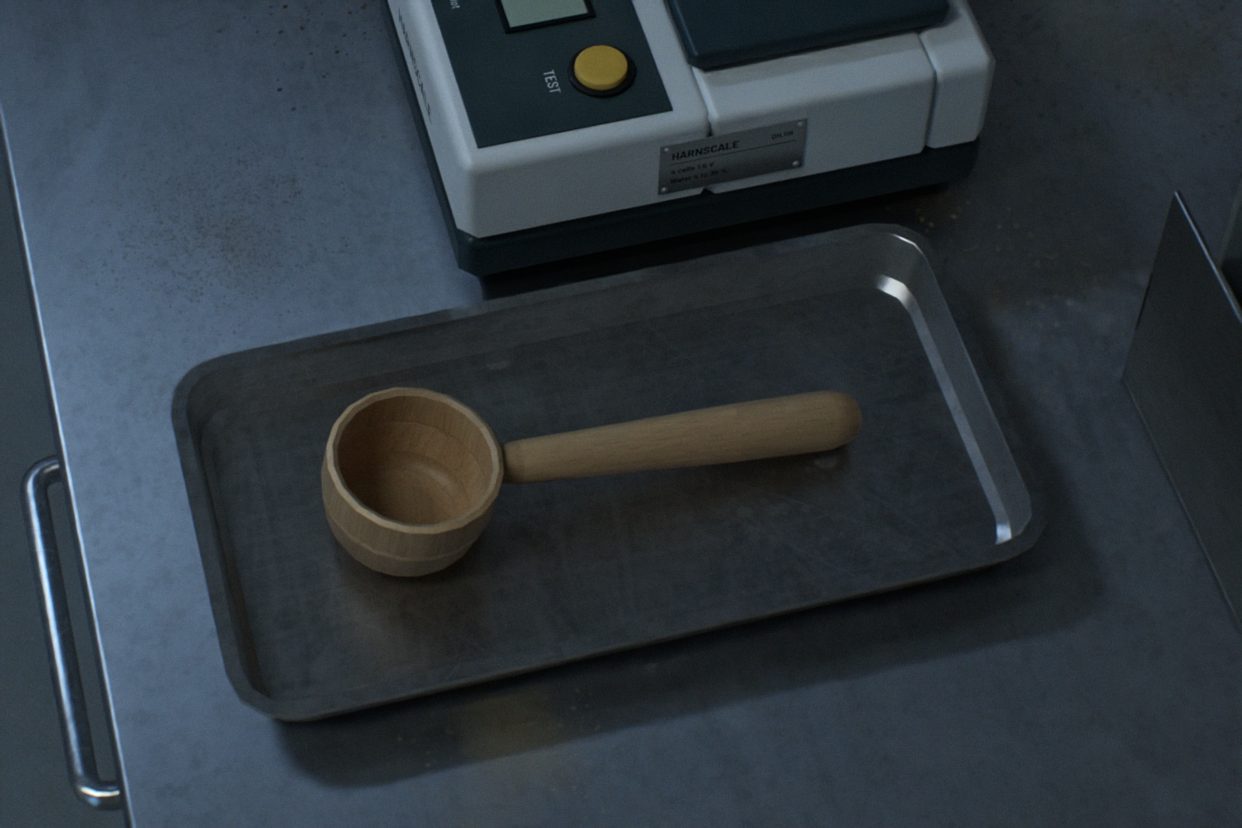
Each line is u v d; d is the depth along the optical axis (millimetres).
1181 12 1268
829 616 1077
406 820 1025
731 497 1109
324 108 1234
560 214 1144
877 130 1154
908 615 1077
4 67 1248
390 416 1091
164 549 1095
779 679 1060
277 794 1031
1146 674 1061
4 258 2265
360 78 1244
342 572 1088
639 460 1087
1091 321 1163
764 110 1129
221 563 1071
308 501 1108
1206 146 1220
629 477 1114
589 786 1033
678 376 1144
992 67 1148
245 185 1207
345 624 1074
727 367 1147
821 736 1045
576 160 1121
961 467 1117
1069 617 1077
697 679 1060
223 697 1056
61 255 1184
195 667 1063
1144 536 1099
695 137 1128
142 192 1205
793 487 1112
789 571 1088
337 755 1041
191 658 1066
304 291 1172
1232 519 1057
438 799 1030
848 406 1108
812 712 1052
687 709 1052
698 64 1131
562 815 1026
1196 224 1041
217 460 1119
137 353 1153
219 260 1182
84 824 1960
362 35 1260
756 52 1133
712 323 1161
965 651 1067
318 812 1027
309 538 1097
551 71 1137
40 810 1966
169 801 1029
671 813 1026
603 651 1059
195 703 1054
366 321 1163
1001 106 1234
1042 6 1271
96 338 1157
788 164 1156
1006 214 1197
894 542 1096
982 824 1024
